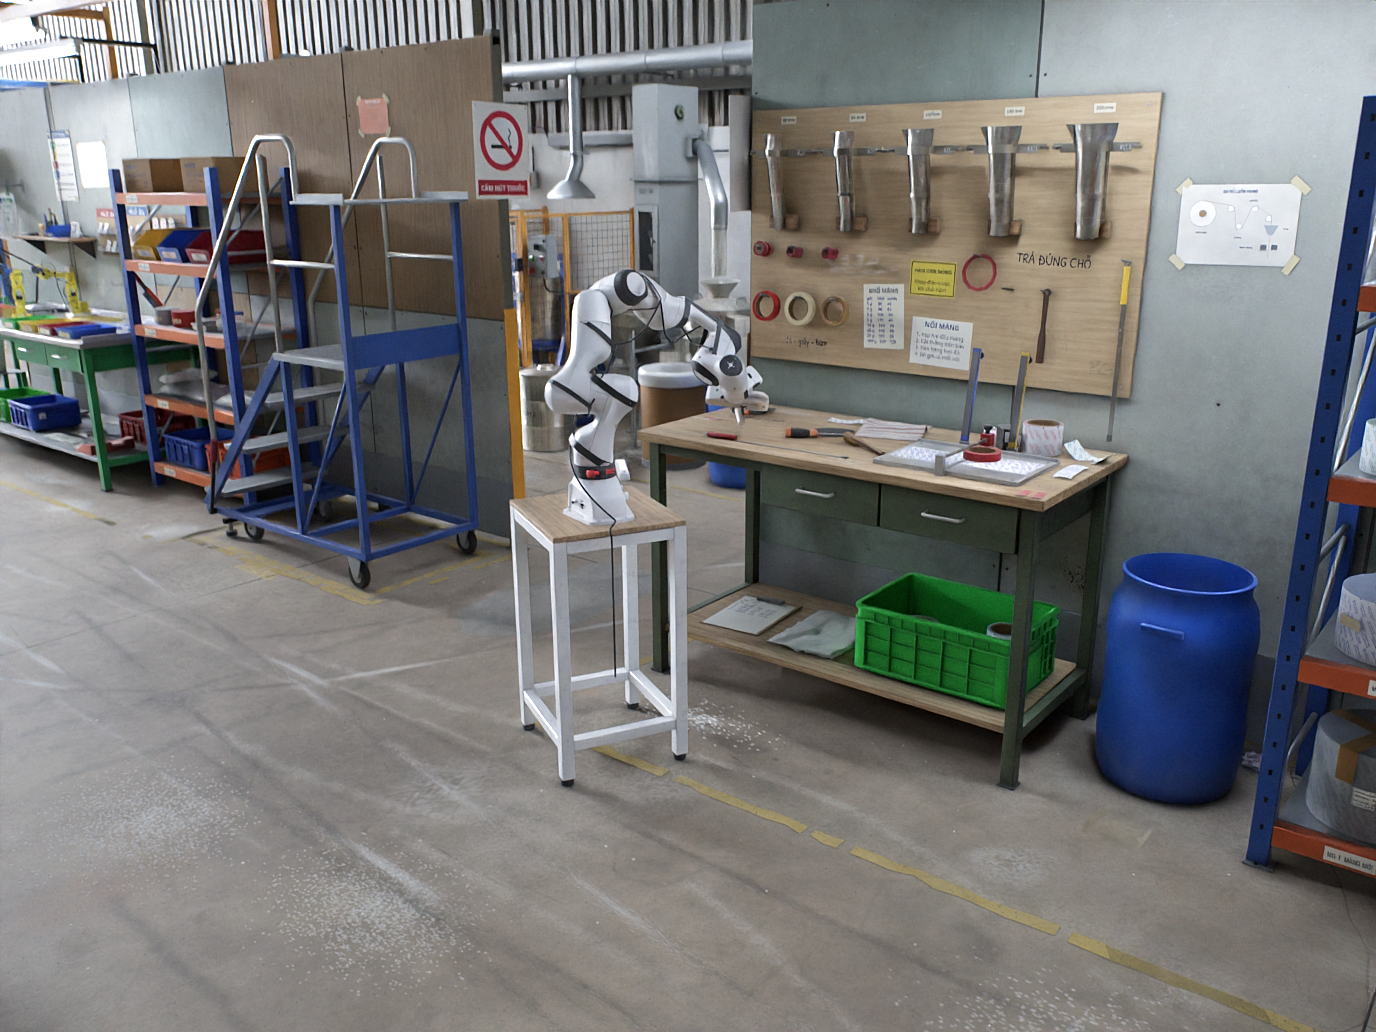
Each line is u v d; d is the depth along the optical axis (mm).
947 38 3436
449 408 5307
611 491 3145
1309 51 2865
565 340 7608
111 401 7463
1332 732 2780
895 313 3734
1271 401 3104
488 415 5146
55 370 7752
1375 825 2692
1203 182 3086
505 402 5054
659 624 3908
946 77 3466
